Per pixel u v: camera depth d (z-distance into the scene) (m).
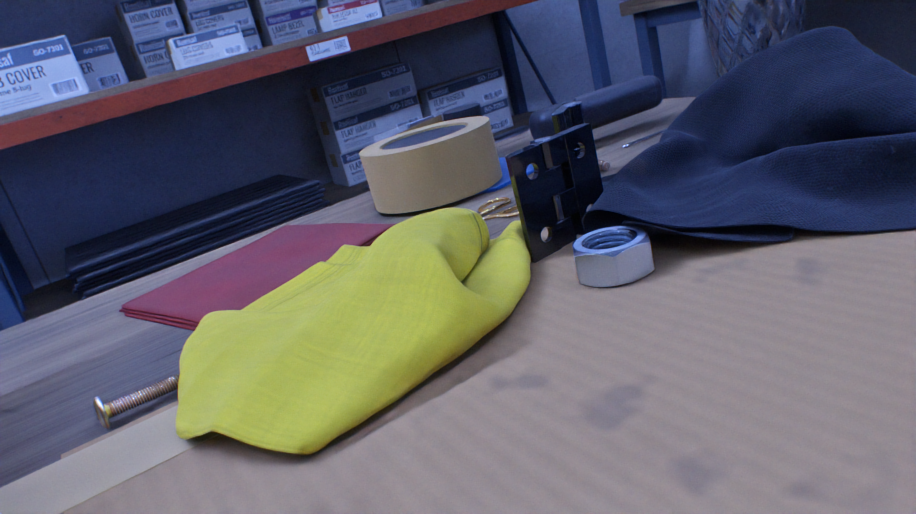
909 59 2.085
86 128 1.854
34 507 0.262
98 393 0.359
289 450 0.240
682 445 0.199
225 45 1.593
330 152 2.078
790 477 0.177
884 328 0.228
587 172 0.381
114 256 1.534
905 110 0.327
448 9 1.792
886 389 0.199
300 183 1.782
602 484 0.192
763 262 0.297
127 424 0.311
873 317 0.235
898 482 0.166
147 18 1.718
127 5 1.692
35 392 0.385
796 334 0.238
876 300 0.245
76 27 1.805
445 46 2.362
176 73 1.490
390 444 0.240
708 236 0.313
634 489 0.187
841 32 0.377
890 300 0.243
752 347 0.238
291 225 0.588
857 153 0.323
